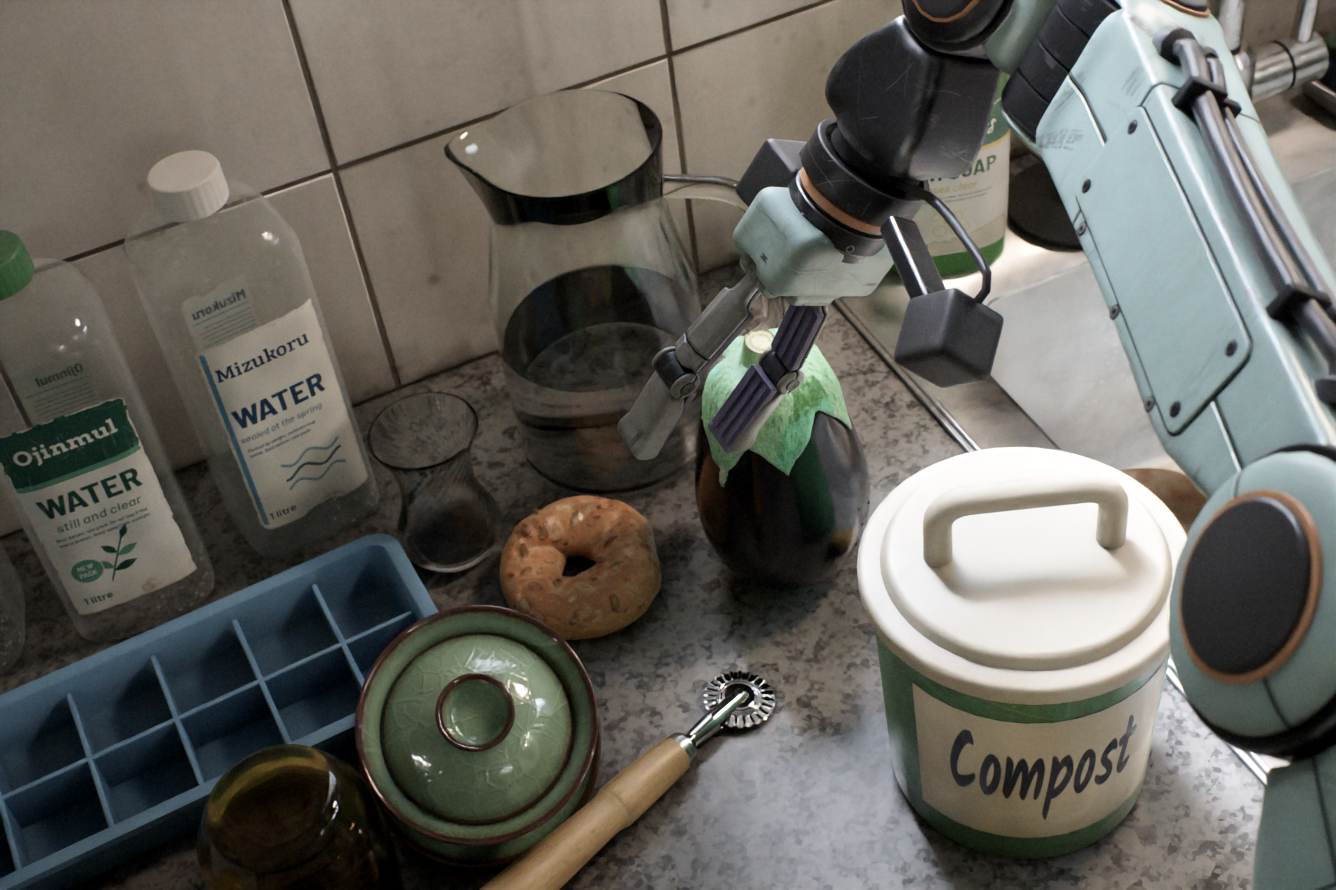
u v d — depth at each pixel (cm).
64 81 84.7
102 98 86.1
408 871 79.9
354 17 89.0
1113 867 75.9
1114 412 113.9
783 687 85.0
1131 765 73.9
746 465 81.4
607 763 83.0
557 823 80.1
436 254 100.0
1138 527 71.2
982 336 55.1
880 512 74.4
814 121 105.6
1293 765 35.8
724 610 89.1
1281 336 40.7
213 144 90.0
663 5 96.4
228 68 87.8
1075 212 49.8
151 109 87.5
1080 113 50.8
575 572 92.2
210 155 83.8
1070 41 51.8
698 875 77.9
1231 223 43.8
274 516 92.9
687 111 101.2
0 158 85.8
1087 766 71.6
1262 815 36.3
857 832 78.6
